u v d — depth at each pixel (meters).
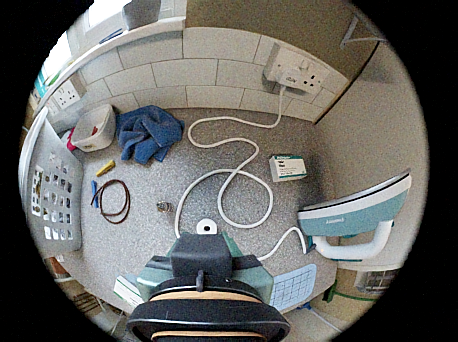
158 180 0.259
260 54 0.201
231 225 0.244
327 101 0.300
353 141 0.247
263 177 0.293
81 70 0.111
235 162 0.299
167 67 0.216
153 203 0.239
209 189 0.267
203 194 0.262
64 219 0.107
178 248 0.056
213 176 0.279
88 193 0.209
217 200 0.261
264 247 0.231
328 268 0.205
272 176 0.294
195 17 0.122
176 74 0.239
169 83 0.259
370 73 0.112
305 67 0.180
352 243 0.198
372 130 0.170
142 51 0.160
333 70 0.191
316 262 0.216
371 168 0.183
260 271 0.058
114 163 0.252
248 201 0.268
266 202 0.271
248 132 0.337
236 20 0.133
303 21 0.104
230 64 0.229
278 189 0.286
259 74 0.252
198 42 0.173
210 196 0.262
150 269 0.053
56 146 0.104
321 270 0.204
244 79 0.268
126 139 0.247
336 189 0.318
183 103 0.328
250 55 0.205
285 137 0.351
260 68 0.236
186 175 0.272
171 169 0.273
